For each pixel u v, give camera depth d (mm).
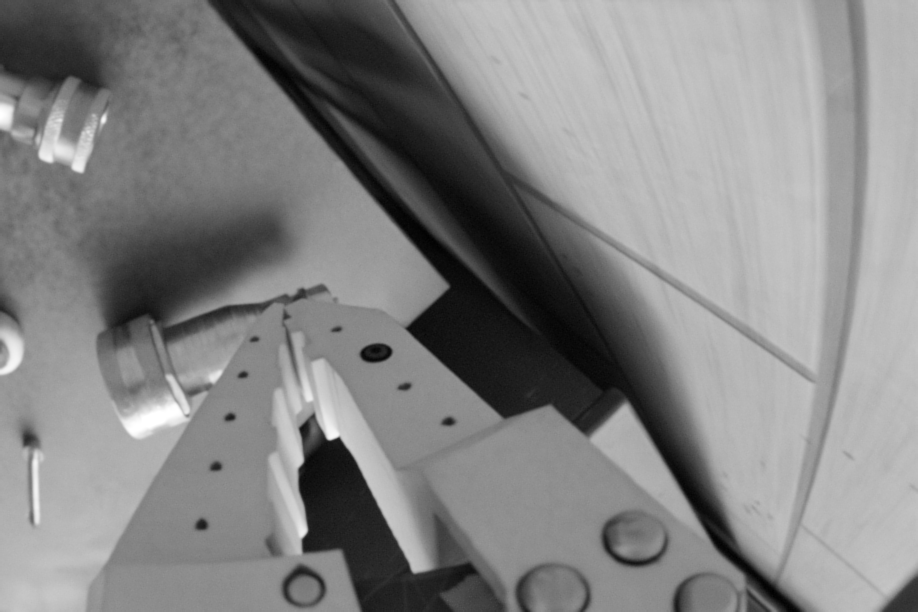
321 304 103
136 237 173
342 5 292
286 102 182
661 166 163
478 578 53
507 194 338
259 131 182
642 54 127
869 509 208
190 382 174
